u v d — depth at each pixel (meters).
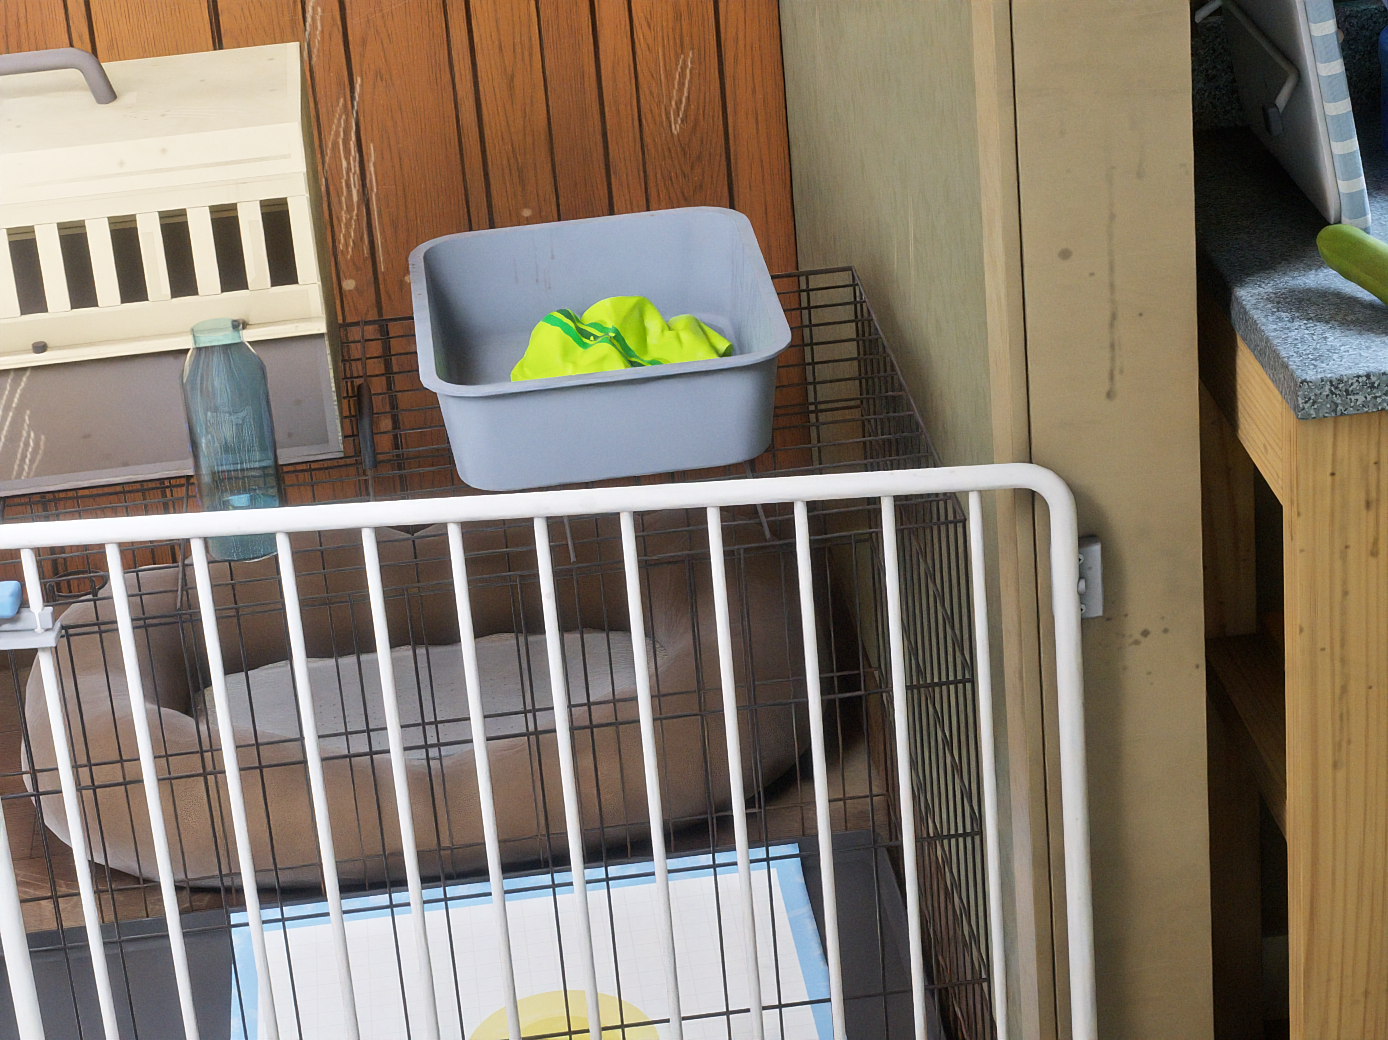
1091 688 2.582
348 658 3.863
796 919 3.371
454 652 3.855
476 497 2.510
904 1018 3.202
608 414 2.794
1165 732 2.604
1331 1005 2.552
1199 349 2.634
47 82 2.963
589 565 2.696
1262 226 2.596
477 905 3.430
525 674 3.794
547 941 3.371
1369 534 2.400
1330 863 2.503
